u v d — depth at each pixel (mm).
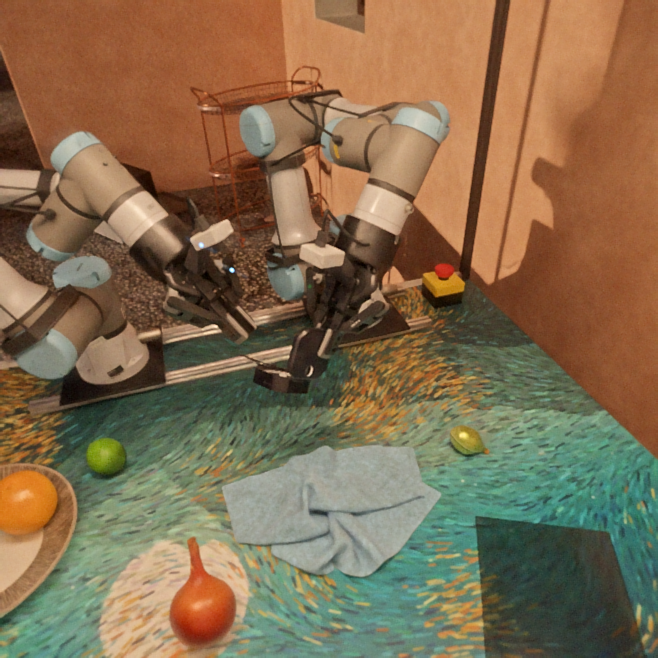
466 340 1039
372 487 755
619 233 1182
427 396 914
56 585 662
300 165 830
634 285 1172
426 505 734
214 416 893
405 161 588
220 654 590
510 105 1453
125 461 821
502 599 628
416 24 1855
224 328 647
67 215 625
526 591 634
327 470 775
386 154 597
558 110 1283
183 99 3635
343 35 2552
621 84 1095
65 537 680
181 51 3468
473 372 961
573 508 725
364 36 2314
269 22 3529
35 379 989
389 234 599
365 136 626
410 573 658
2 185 708
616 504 728
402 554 679
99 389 920
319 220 3458
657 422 1191
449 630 602
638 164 1096
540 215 1429
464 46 1604
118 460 781
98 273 845
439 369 971
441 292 1108
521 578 647
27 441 862
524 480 765
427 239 2132
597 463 785
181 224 632
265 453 824
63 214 625
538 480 765
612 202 1182
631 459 789
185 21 3379
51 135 3512
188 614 559
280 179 834
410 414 881
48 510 696
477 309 1125
